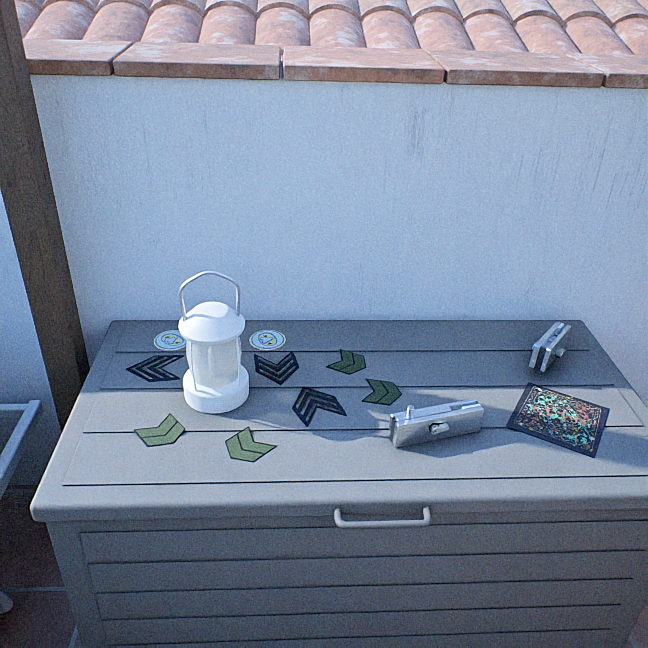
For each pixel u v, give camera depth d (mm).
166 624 1151
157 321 1406
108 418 1124
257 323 1407
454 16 2594
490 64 1227
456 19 2583
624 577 1157
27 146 1104
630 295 1485
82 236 1332
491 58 1286
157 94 1189
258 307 1447
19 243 1199
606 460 1076
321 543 1056
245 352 1316
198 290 1415
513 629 1220
